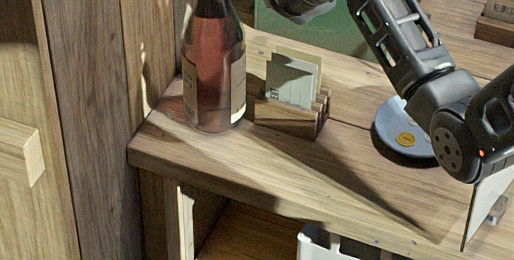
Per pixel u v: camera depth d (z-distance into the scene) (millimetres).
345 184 1560
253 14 1803
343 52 1728
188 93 1585
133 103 1601
